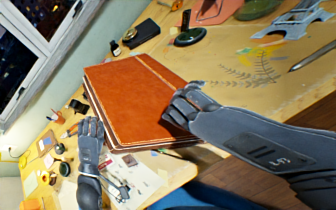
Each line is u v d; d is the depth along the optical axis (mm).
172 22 517
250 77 311
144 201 364
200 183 632
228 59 352
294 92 260
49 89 738
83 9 609
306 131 103
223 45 371
